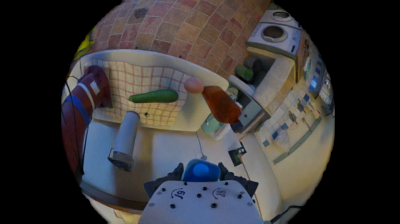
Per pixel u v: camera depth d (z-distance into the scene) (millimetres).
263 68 979
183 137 552
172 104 329
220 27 561
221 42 749
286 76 373
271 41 353
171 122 406
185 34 601
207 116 454
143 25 320
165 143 455
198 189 59
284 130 622
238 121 185
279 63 406
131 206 72
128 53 125
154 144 414
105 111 212
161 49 673
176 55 794
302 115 404
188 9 303
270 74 545
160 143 438
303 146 317
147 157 338
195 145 547
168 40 610
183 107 359
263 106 650
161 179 85
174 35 579
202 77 275
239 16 362
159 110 331
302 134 376
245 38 678
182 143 513
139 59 159
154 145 409
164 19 360
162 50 688
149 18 271
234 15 365
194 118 435
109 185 99
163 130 514
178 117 398
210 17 432
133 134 232
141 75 199
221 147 638
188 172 149
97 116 197
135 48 505
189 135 589
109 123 306
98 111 186
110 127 298
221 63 1009
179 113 380
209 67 1029
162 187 58
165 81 248
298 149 386
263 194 344
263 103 651
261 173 564
